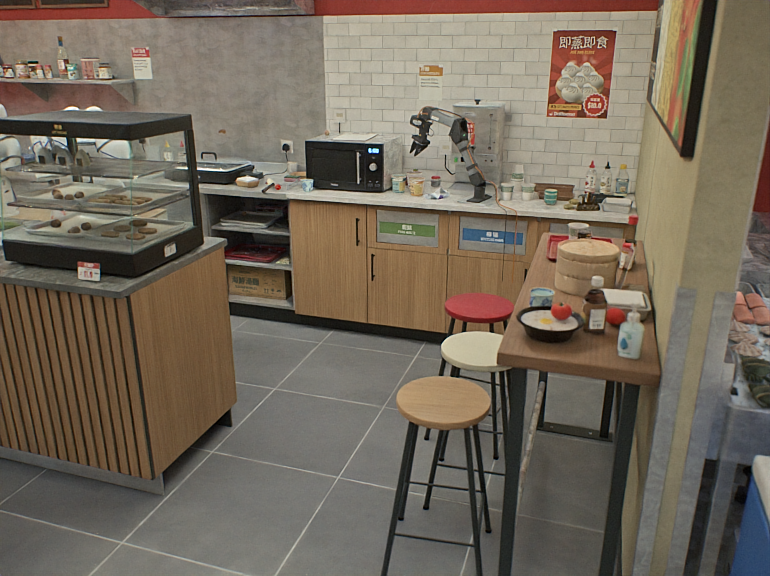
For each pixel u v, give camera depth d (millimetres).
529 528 2531
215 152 4792
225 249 4517
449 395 2188
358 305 4124
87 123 2386
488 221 3698
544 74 3929
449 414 2075
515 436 1933
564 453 2997
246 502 2675
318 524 2552
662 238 2065
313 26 4270
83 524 2552
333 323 4306
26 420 2753
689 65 1568
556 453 2997
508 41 3932
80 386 2589
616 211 3531
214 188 4143
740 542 1567
